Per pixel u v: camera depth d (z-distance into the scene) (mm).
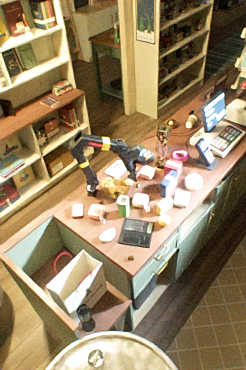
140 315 2075
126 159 1659
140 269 1453
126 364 1213
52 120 2970
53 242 1825
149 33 3308
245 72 2679
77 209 1690
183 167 1921
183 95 4328
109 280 1707
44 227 1696
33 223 1651
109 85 4393
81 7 5173
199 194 1746
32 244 1682
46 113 2652
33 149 2871
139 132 3814
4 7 2273
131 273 1416
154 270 1704
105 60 5493
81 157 1567
